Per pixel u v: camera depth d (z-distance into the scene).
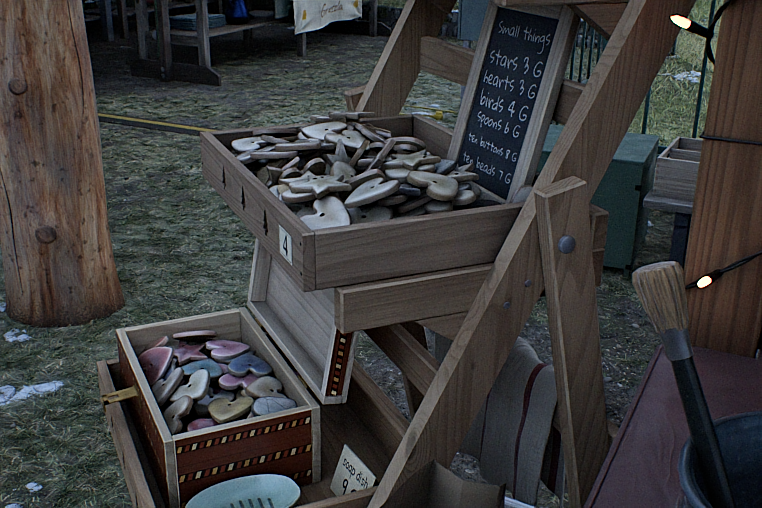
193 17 6.128
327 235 0.730
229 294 2.821
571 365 0.824
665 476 0.587
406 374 0.929
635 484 0.578
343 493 0.897
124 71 6.325
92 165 2.537
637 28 0.749
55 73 2.382
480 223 0.786
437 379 0.812
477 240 0.791
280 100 5.506
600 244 0.842
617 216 2.943
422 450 0.814
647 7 0.746
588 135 0.767
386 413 0.967
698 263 0.739
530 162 0.859
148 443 0.932
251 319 1.075
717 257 0.730
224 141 1.031
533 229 0.778
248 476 0.878
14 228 2.513
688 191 2.802
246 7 6.447
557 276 0.780
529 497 1.023
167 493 0.860
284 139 1.005
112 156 4.275
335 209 0.776
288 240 0.757
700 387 0.401
